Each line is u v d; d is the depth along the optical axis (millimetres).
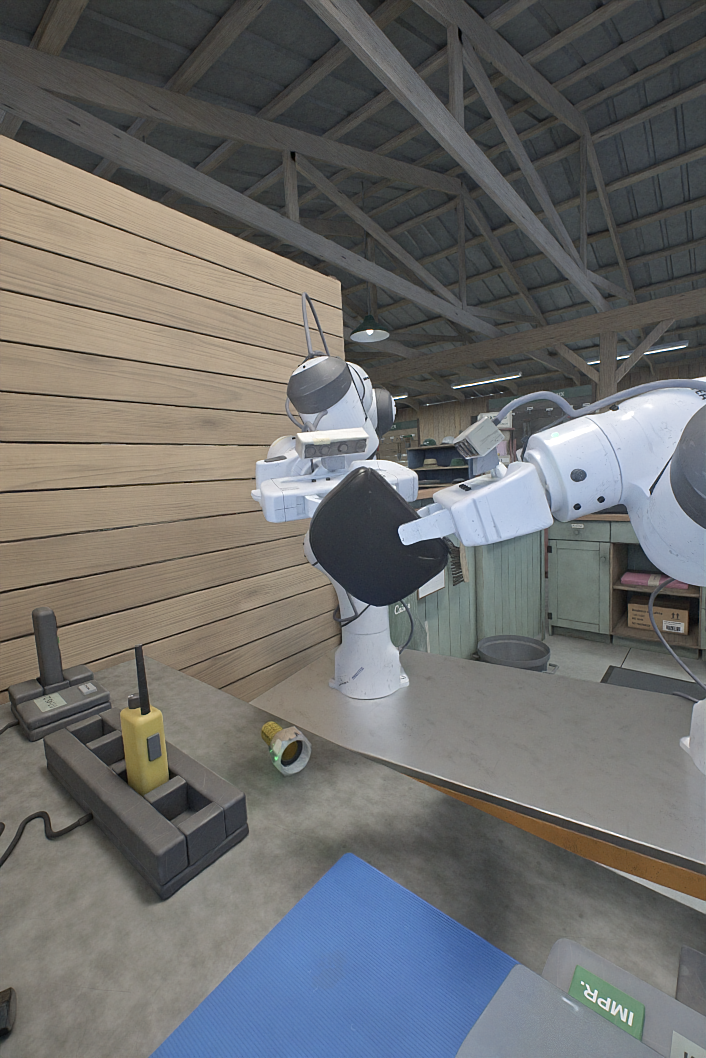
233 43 2181
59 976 361
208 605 1204
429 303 4335
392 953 362
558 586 3264
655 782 684
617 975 257
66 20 1789
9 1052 314
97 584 991
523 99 3466
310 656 1507
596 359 6578
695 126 3981
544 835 646
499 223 5303
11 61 1819
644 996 246
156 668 954
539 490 344
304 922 391
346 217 5157
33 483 894
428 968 350
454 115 2202
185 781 514
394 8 2163
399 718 900
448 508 367
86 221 953
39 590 907
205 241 1166
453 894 412
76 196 937
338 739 840
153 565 1086
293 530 1431
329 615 1573
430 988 336
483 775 721
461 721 877
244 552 1289
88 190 954
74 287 939
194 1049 308
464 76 2956
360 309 7273
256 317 1297
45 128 1936
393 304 7089
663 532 356
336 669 1036
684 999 298
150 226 1056
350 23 1593
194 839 442
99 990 350
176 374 1116
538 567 3190
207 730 706
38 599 907
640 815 623
